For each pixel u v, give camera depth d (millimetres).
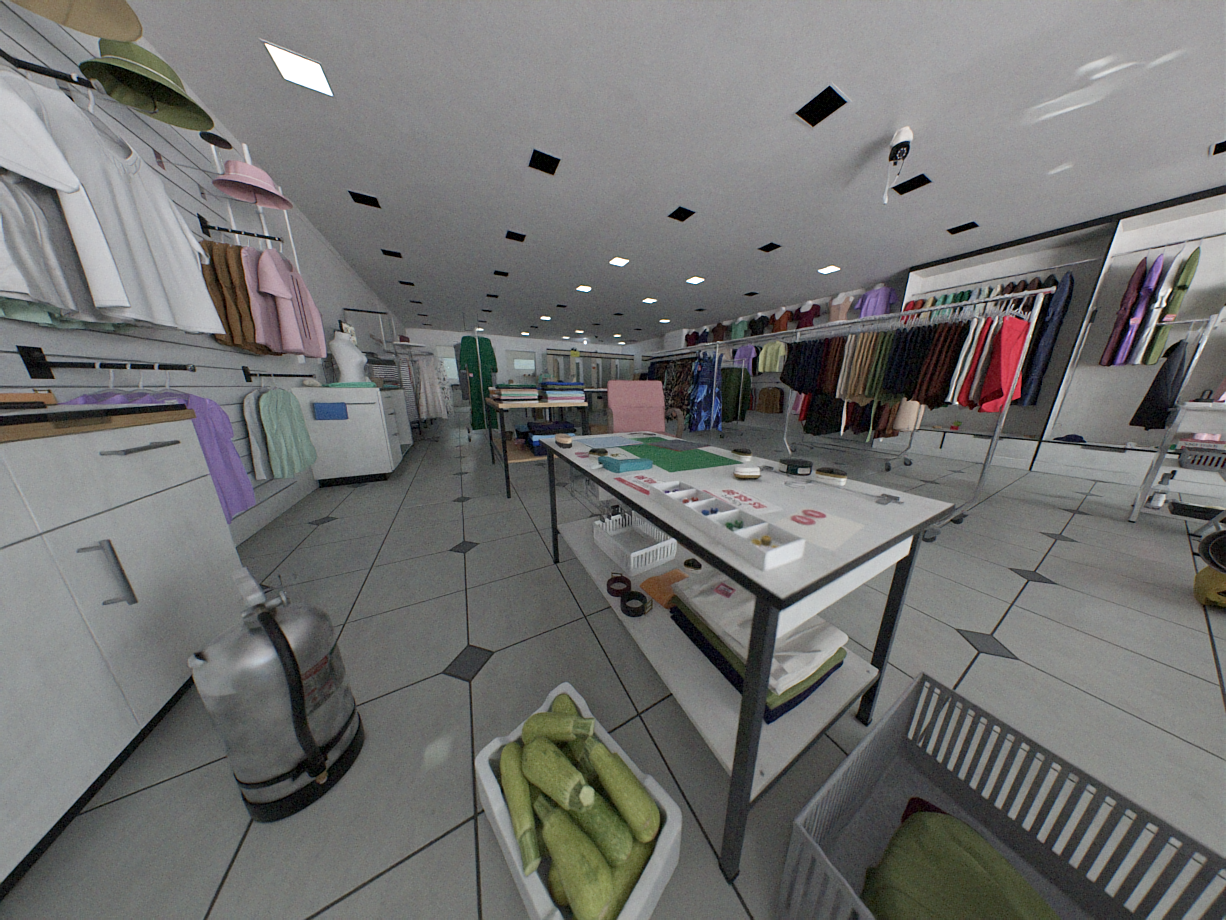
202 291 1106
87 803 617
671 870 527
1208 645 1038
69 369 980
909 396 1911
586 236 3268
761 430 6293
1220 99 1671
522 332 9129
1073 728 777
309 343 1933
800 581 368
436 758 700
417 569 1417
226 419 1255
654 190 2494
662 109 1768
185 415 860
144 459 746
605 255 3734
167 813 606
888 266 3973
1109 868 474
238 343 1600
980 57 1474
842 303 4900
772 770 528
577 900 428
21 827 490
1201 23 1329
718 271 4205
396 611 1153
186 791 639
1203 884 410
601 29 1376
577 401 2471
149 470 755
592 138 1979
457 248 3587
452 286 4964
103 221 846
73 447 614
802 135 1938
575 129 1911
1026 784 665
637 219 2927
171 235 1032
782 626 433
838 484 739
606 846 485
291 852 557
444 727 764
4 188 730
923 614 1167
